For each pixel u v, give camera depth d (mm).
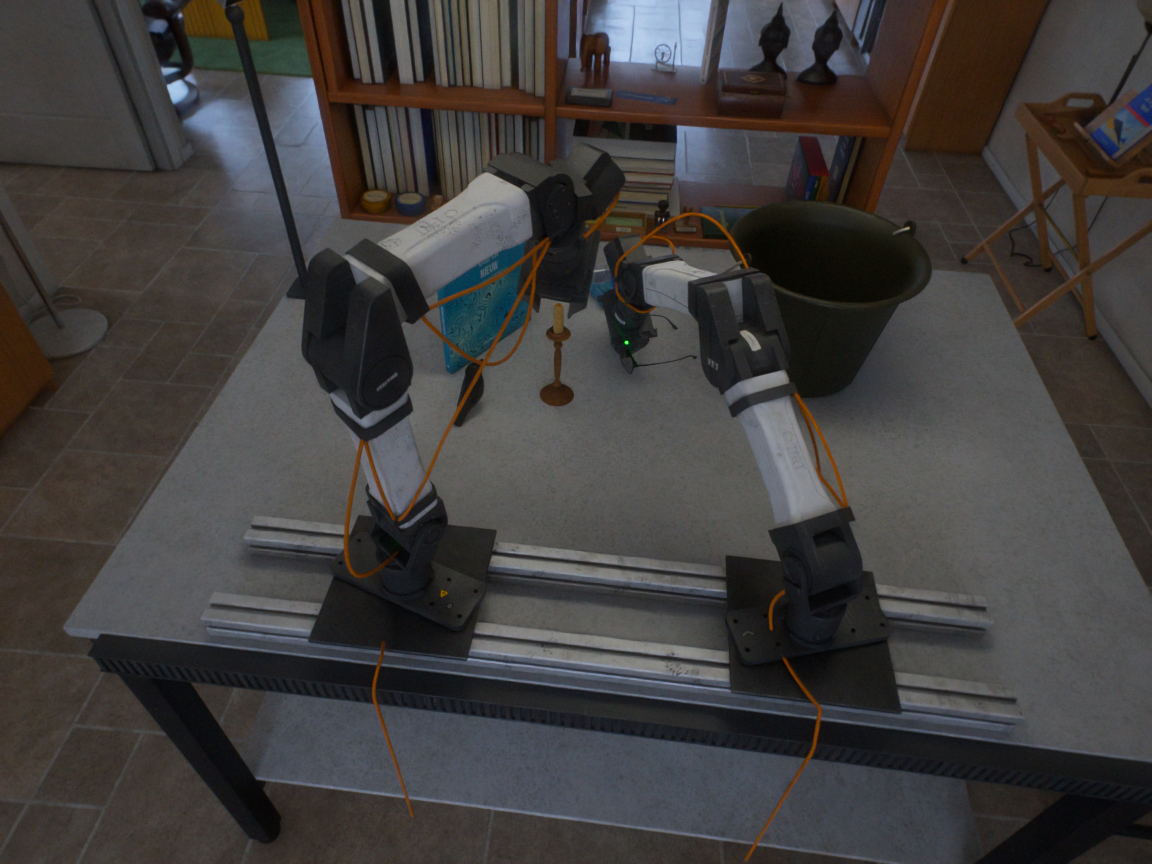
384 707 1570
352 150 2039
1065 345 2899
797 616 912
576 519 1127
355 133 2052
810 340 1221
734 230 1273
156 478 2297
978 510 1164
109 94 3386
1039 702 947
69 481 2278
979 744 910
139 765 1705
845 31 5419
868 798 1473
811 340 1221
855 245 1352
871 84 1955
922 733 919
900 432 1280
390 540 938
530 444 1233
